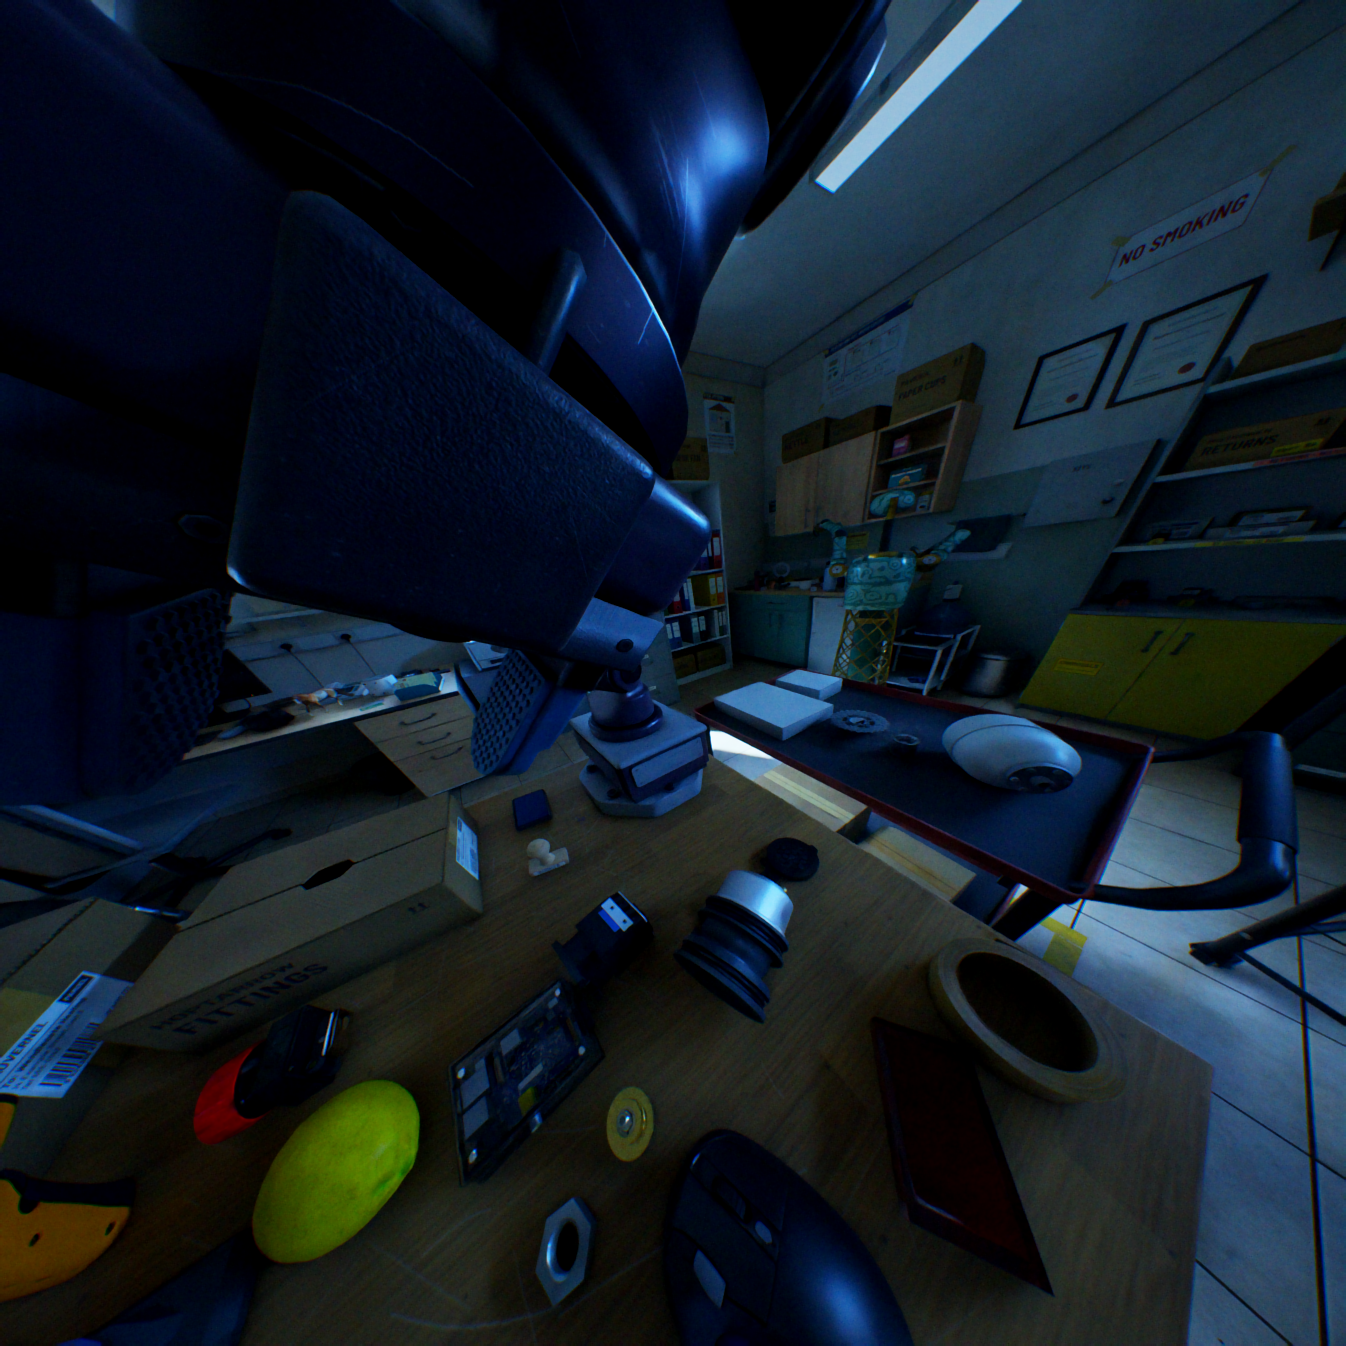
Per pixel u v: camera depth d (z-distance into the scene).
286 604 1.579
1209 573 1.370
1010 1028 0.265
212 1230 0.222
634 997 0.314
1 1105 0.221
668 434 0.055
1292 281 1.041
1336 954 0.747
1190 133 1.056
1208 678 1.302
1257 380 1.017
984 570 1.942
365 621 1.771
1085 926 0.854
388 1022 0.318
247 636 1.563
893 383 1.876
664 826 0.511
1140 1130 0.215
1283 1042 0.639
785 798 0.996
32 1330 0.197
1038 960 0.304
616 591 0.068
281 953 0.305
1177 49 0.928
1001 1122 0.225
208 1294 0.190
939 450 1.745
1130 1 0.828
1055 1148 0.213
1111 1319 0.166
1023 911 0.402
